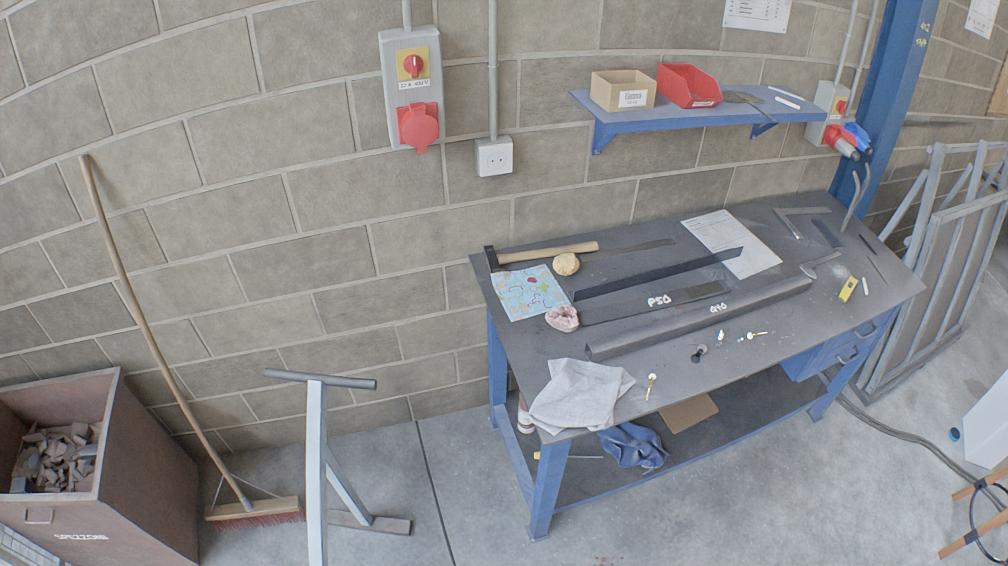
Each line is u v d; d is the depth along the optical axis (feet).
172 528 4.106
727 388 6.032
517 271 4.445
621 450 5.416
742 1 3.733
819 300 4.189
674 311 4.104
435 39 3.065
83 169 2.798
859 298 4.202
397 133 3.439
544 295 4.231
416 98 3.309
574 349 3.804
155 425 4.538
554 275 4.429
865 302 4.158
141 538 3.631
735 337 3.874
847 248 4.810
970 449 5.153
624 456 5.354
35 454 3.492
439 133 3.545
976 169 5.052
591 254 4.644
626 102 3.600
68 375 3.817
